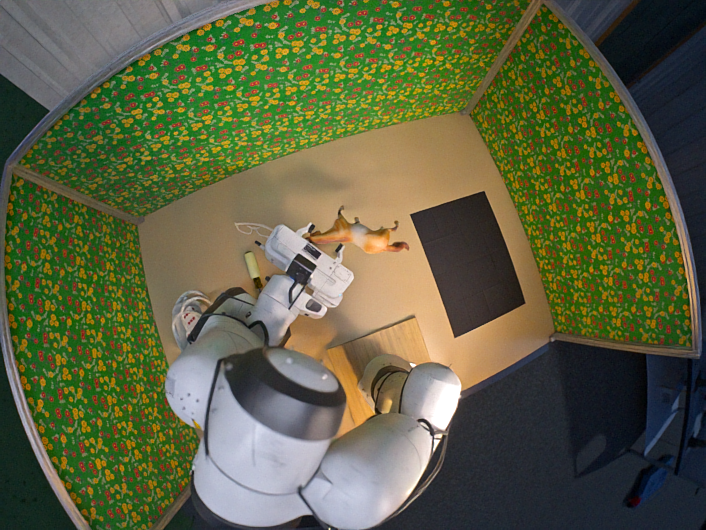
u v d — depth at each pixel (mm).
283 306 492
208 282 795
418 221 846
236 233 819
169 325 769
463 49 566
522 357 801
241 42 383
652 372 1375
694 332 256
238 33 360
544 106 562
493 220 859
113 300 591
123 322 607
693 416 769
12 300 243
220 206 828
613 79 314
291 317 507
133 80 333
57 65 213
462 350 798
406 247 655
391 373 611
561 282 737
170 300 780
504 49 569
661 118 1314
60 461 211
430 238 841
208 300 754
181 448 610
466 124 907
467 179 875
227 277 799
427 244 838
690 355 262
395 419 314
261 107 591
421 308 811
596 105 403
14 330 231
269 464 161
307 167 856
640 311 435
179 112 480
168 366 746
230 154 726
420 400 402
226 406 183
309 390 184
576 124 487
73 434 282
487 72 686
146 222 810
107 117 369
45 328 320
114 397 460
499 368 794
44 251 363
